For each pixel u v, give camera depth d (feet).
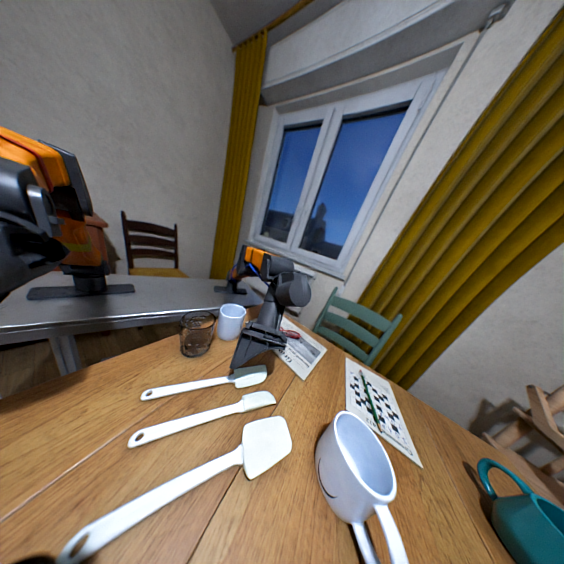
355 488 0.597
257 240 5.598
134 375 0.933
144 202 3.991
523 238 1.979
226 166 4.806
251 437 0.781
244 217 5.496
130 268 4.072
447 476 0.969
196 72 3.863
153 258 4.677
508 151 2.022
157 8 3.227
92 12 2.808
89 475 0.610
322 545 0.616
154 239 4.350
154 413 0.798
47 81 2.700
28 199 0.538
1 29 2.453
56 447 0.651
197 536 0.558
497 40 2.315
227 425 0.833
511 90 1.978
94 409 0.762
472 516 0.858
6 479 0.588
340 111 3.484
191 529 0.565
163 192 4.206
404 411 1.287
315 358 1.530
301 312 4.655
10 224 0.553
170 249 4.946
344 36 2.861
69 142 2.964
